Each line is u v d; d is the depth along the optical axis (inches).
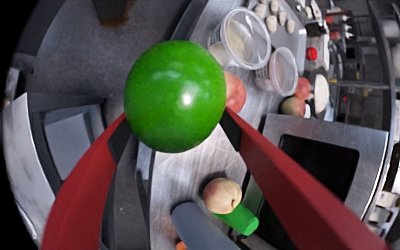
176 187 9.82
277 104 16.90
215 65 2.27
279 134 12.84
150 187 8.55
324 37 20.75
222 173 12.72
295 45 18.47
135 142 35.48
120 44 27.42
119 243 29.64
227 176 13.20
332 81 23.70
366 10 83.46
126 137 2.36
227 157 12.83
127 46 29.01
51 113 12.66
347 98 85.29
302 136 11.11
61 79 16.67
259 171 1.98
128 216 33.84
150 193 8.50
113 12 20.86
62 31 11.85
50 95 4.51
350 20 103.68
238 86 8.81
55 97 5.40
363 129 7.42
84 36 18.65
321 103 20.55
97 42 22.35
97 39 22.05
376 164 6.17
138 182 24.25
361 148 7.31
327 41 22.33
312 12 23.28
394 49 15.56
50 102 4.57
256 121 14.72
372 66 88.27
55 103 5.44
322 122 10.02
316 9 24.63
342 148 8.43
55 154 12.05
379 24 16.65
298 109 15.34
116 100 30.22
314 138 10.28
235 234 13.58
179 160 9.78
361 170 6.95
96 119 21.60
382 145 6.09
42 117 9.82
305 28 19.82
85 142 17.76
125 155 33.61
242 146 2.51
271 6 13.17
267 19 12.96
